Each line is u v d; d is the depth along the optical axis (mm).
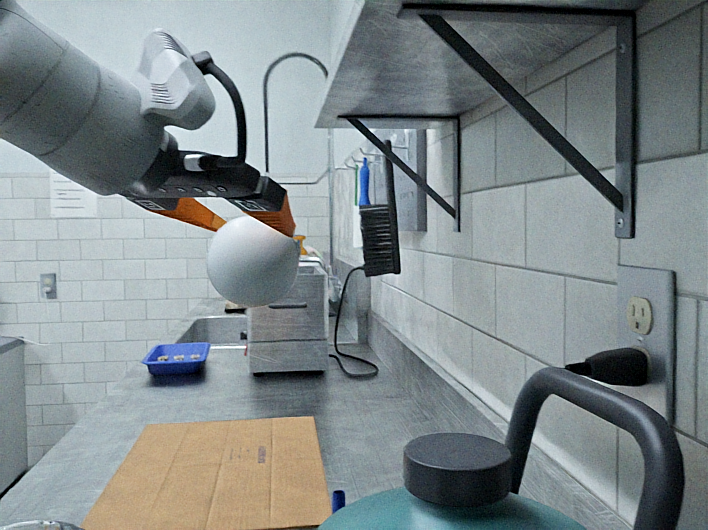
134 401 1276
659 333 468
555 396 659
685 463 451
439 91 790
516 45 590
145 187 431
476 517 328
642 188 498
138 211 3061
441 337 1108
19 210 2990
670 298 457
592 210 576
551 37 566
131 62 3034
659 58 473
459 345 1000
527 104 502
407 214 1272
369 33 548
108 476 892
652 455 300
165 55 403
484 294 877
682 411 453
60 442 1036
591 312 581
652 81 482
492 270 843
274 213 471
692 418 442
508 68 677
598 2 477
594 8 491
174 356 1698
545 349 682
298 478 869
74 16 2991
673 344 460
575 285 611
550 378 401
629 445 522
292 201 3155
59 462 947
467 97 829
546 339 679
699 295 433
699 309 433
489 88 775
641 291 490
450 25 529
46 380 3041
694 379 440
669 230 465
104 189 408
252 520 746
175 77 390
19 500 816
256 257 507
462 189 970
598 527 537
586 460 595
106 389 3080
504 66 668
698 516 438
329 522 377
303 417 1145
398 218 1365
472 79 726
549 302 670
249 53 3103
